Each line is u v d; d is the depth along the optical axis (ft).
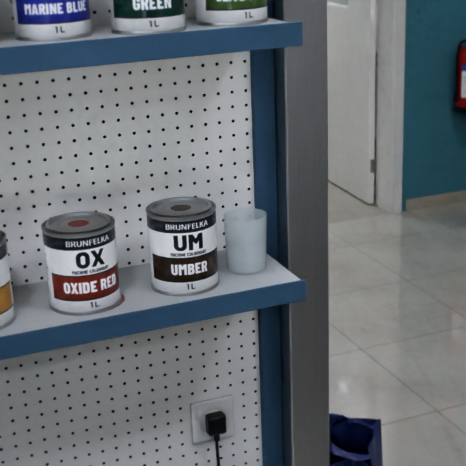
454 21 19.194
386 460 11.296
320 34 5.279
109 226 4.768
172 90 5.232
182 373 5.763
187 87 5.260
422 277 16.585
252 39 4.595
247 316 5.820
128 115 5.180
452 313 15.137
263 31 4.605
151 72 5.159
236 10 4.707
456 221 19.308
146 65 5.138
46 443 5.557
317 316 5.803
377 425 10.260
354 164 20.871
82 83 5.036
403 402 12.561
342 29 20.504
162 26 4.545
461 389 12.833
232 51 4.575
